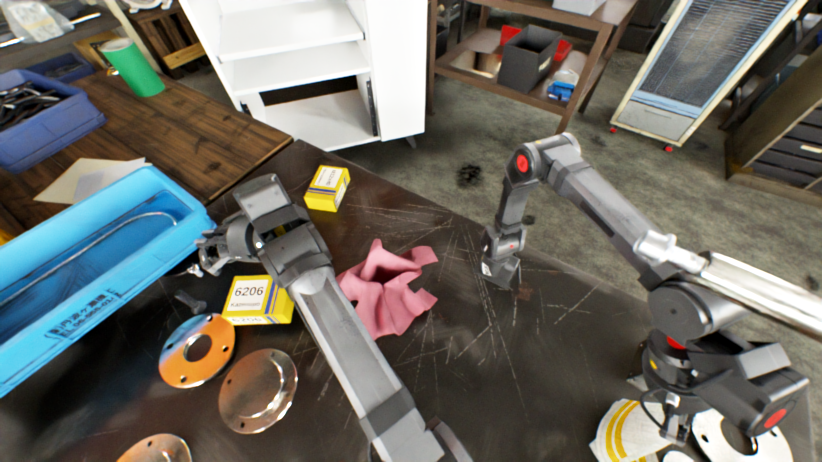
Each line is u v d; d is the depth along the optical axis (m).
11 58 1.926
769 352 0.290
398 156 2.043
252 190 0.374
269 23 1.492
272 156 1.168
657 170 1.913
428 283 0.819
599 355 0.704
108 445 0.624
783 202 1.741
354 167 1.090
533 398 0.656
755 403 0.284
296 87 2.580
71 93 1.233
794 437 0.606
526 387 0.669
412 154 2.051
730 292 0.195
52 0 3.955
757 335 1.317
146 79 1.354
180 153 1.157
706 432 0.599
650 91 1.831
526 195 0.603
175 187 0.788
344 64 1.560
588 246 1.599
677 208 1.733
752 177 1.767
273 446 0.616
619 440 0.550
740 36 1.494
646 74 1.761
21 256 0.717
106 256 0.771
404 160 2.018
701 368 0.320
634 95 1.863
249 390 0.656
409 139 2.027
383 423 0.280
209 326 0.744
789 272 1.487
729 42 1.493
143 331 0.760
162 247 0.703
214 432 0.633
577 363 0.695
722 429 0.617
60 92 1.277
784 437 0.607
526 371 0.687
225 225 0.508
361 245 0.895
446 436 0.288
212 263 0.470
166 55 2.548
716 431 0.599
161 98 1.385
